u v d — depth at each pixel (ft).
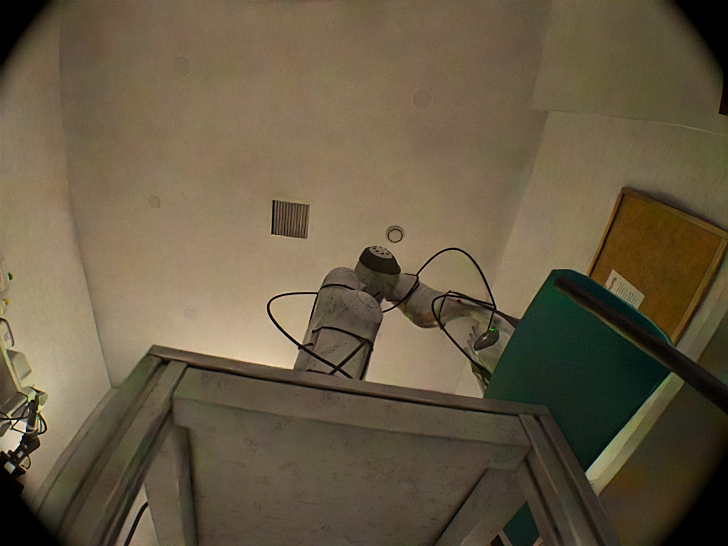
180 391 0.900
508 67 6.394
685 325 3.381
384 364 9.412
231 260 8.047
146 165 7.084
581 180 5.572
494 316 2.884
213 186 7.311
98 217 7.541
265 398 0.948
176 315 8.674
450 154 7.100
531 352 1.538
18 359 5.462
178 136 6.857
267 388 0.982
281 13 5.971
